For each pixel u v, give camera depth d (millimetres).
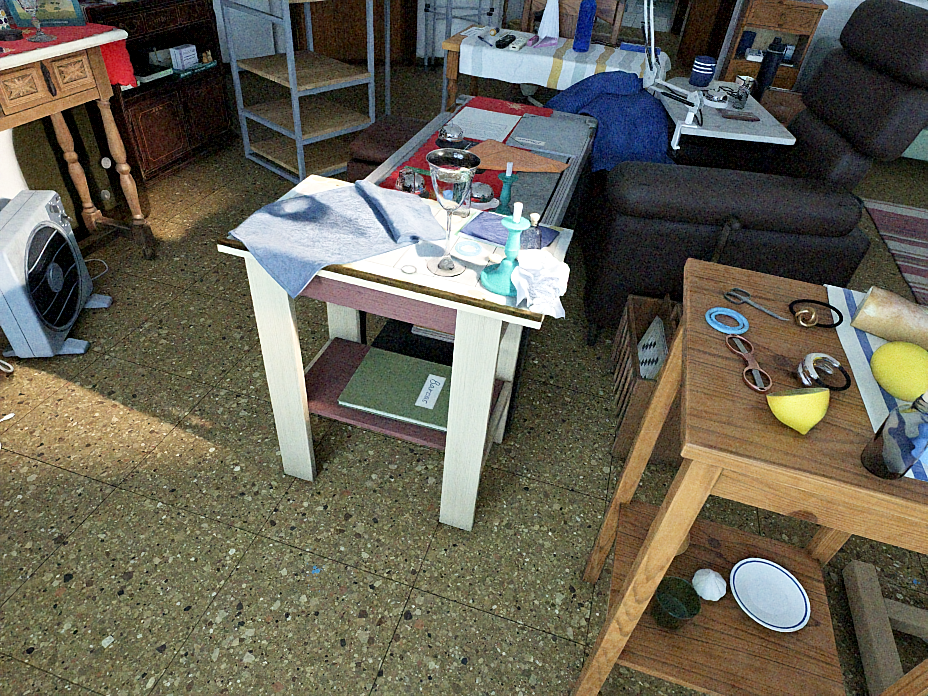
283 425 1421
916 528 594
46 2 1686
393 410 1380
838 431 615
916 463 586
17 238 1609
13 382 1722
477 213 1282
